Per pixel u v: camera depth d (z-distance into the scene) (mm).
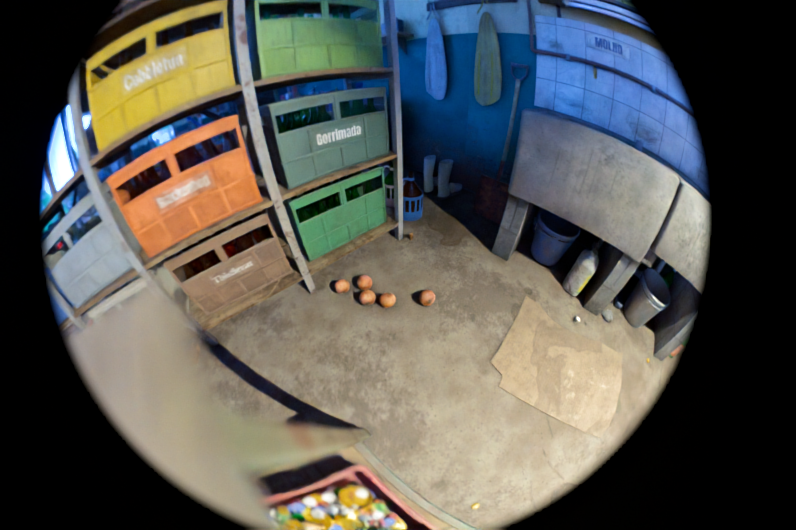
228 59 430
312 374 695
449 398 580
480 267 1100
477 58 1121
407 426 511
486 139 1467
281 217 774
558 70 779
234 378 633
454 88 1464
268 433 88
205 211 596
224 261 734
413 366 711
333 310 959
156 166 865
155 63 272
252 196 699
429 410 553
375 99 918
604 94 603
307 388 643
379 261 1211
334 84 2702
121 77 202
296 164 763
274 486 193
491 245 1232
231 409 508
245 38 410
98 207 269
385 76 851
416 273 1117
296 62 568
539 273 991
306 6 654
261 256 847
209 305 746
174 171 471
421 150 2066
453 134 1691
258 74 548
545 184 751
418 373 684
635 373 280
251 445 61
